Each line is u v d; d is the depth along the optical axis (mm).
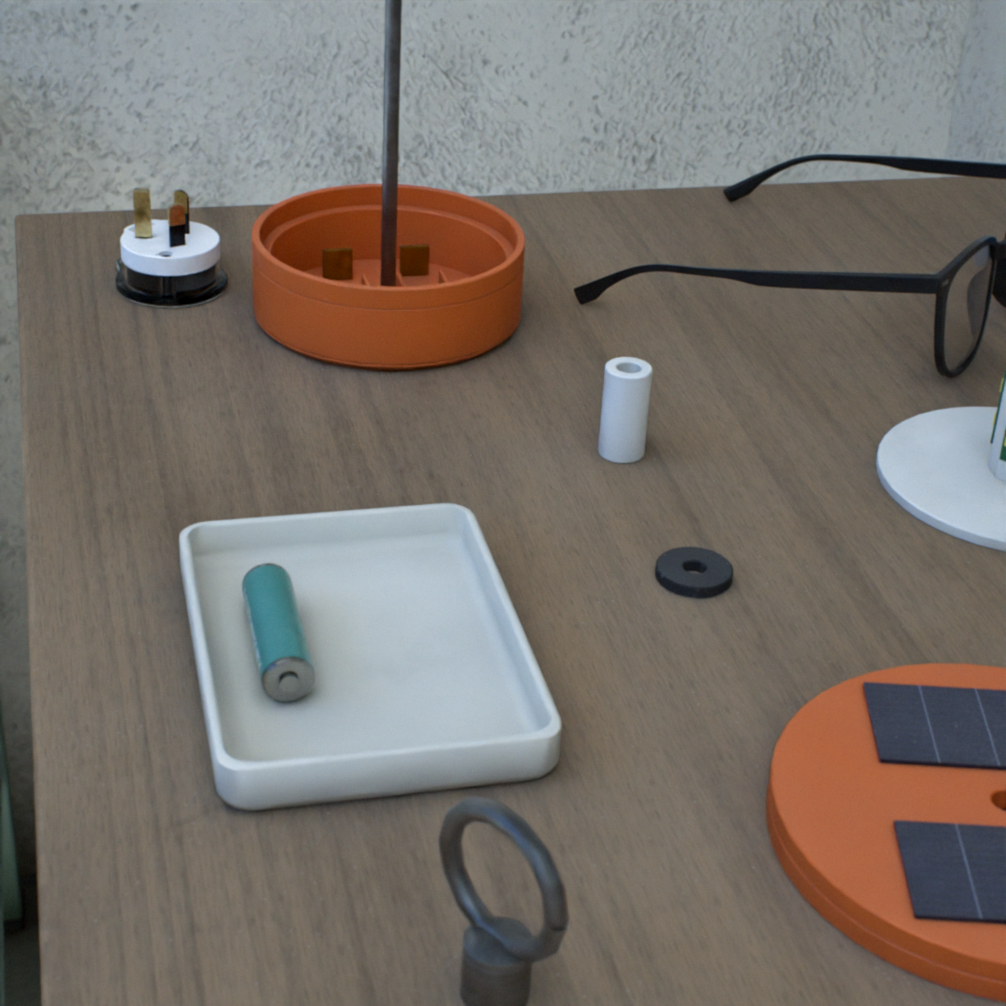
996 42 1427
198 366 690
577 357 712
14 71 1321
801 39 1444
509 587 574
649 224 829
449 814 415
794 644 555
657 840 477
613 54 1415
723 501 625
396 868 463
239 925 444
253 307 727
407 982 431
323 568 572
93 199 1381
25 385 671
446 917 449
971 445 658
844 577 588
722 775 501
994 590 586
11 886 1601
